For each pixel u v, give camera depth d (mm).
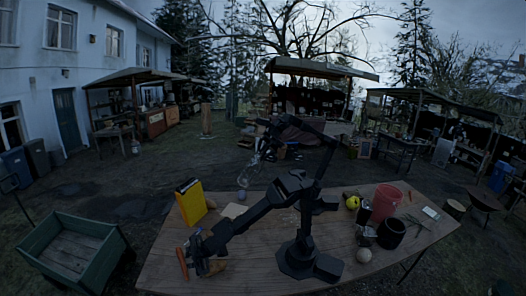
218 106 13744
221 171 2920
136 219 1608
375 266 546
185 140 4553
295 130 3898
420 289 822
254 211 442
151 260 545
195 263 459
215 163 3217
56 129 2502
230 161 3338
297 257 556
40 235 595
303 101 4445
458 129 3455
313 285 506
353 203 886
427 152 4706
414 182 2633
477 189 1439
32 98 1637
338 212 914
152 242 1363
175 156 3443
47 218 709
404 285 913
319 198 919
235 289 491
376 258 584
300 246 584
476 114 2920
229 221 465
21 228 769
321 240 722
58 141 2598
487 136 2749
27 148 1492
